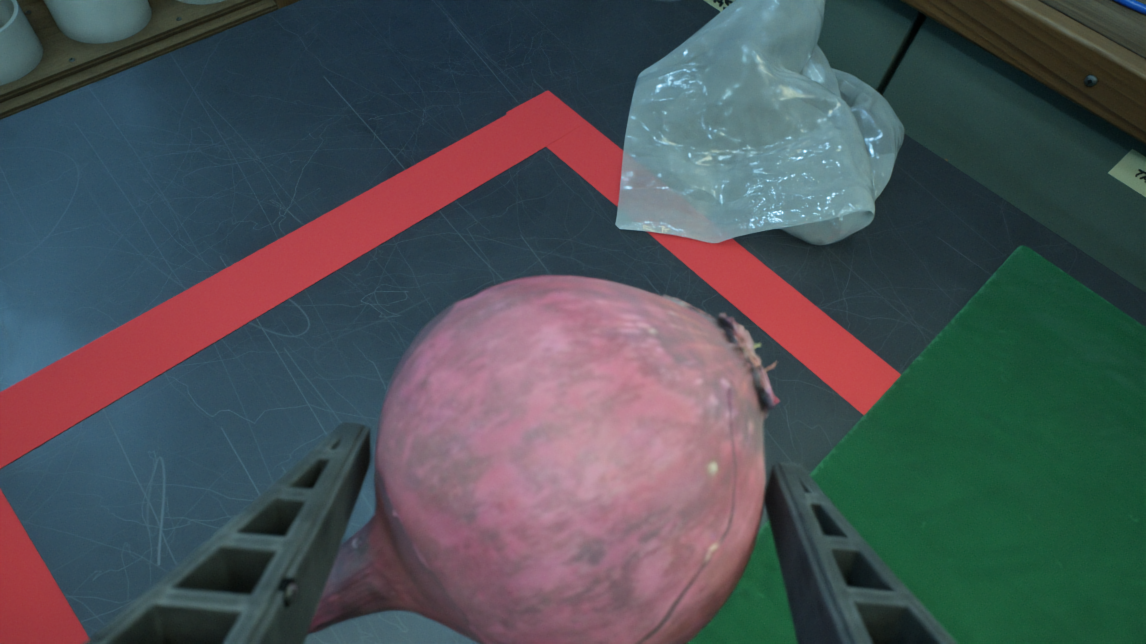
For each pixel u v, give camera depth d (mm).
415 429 113
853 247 474
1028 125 563
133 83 487
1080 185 560
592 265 445
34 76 1063
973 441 405
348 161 470
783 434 396
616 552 105
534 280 128
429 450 111
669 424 108
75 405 364
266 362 388
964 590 359
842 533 115
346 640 320
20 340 380
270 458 360
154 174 448
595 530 104
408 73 520
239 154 464
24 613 313
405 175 468
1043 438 411
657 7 593
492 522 105
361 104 499
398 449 116
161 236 424
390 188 461
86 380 372
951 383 424
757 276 453
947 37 570
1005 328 450
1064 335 452
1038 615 357
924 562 365
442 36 546
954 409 415
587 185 480
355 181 461
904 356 432
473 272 433
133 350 383
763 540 363
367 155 474
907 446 399
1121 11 516
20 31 1035
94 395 368
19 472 344
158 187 443
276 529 112
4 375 369
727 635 337
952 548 370
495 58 538
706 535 111
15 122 459
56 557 326
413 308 415
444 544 110
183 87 490
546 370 108
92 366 376
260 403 375
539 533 104
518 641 114
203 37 1175
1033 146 569
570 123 509
